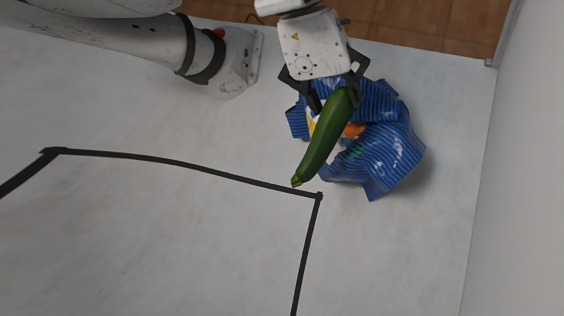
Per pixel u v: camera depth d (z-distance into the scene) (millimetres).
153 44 601
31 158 794
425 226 762
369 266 742
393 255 748
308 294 727
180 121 814
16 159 793
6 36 853
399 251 750
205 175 784
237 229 756
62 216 766
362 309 722
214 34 726
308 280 734
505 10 1696
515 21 629
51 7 517
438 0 1706
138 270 737
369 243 753
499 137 566
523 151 341
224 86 780
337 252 749
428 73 845
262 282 731
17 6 517
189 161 791
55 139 803
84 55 849
